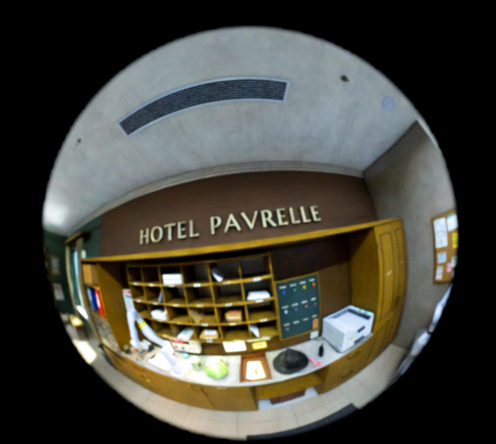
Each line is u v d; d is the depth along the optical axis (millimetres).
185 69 200
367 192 1380
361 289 920
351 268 1108
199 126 705
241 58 203
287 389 535
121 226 1145
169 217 1192
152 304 820
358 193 1358
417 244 575
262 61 230
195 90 389
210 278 835
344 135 799
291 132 869
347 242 1171
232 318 796
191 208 1218
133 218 1173
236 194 1261
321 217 1251
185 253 694
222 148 1001
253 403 414
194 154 993
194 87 363
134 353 541
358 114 484
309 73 271
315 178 1348
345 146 952
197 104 506
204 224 1190
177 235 1159
